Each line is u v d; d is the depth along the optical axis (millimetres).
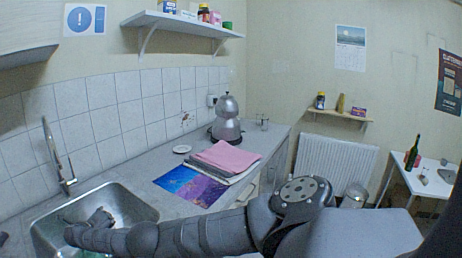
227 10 1423
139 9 762
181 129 1229
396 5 927
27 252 246
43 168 495
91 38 601
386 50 1144
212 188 704
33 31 234
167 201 621
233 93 1774
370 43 1210
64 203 511
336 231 136
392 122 1283
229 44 1557
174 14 785
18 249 234
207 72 1358
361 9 1143
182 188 698
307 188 259
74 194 575
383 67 1208
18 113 381
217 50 1351
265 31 1690
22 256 222
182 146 1052
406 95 1143
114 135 804
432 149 1059
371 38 1189
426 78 972
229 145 1039
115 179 718
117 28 696
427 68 939
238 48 1705
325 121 1650
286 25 1566
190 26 903
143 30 824
